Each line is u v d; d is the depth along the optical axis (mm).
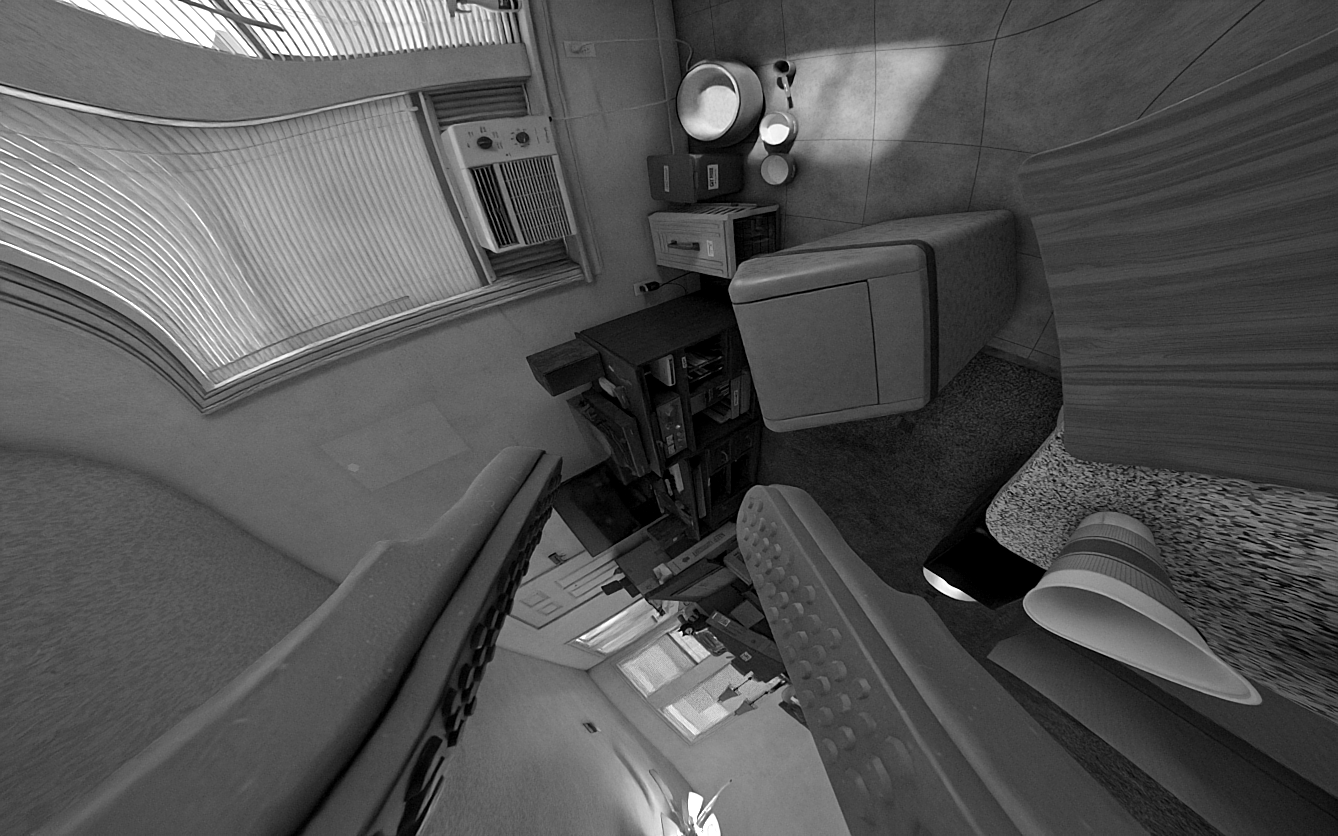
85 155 580
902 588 1963
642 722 3738
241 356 939
